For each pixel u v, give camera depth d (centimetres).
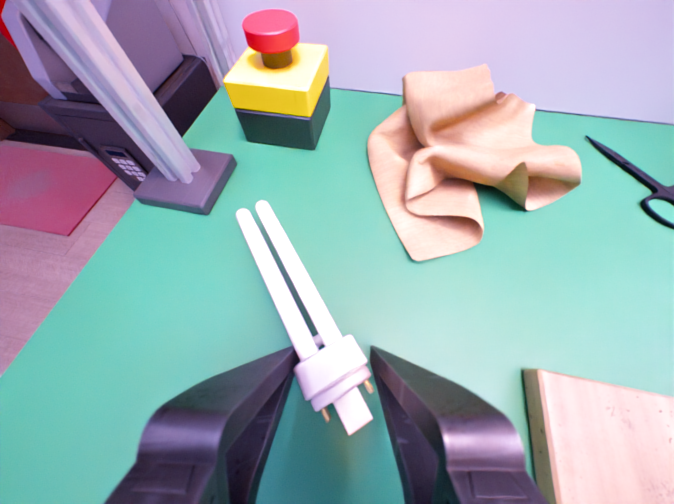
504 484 5.5
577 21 19.0
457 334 14.8
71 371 14.2
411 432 9.5
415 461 8.6
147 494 5.1
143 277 16.9
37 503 11.6
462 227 18.1
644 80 21.2
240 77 18.5
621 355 14.2
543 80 22.6
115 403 13.4
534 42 20.5
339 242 17.9
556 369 13.9
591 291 16.0
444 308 15.6
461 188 18.3
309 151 22.5
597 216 18.7
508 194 18.6
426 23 20.9
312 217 19.0
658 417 11.6
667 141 22.5
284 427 12.8
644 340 14.6
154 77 71.6
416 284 16.4
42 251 113.2
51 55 66.3
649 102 22.4
